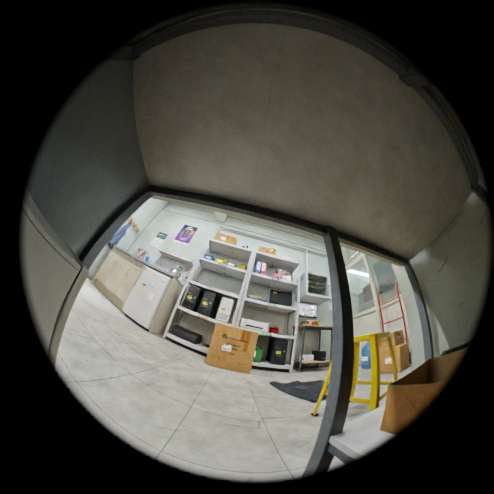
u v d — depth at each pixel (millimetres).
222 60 125
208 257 2189
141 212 2523
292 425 210
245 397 468
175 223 3077
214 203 439
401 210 302
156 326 1276
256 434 158
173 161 368
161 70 115
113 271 1420
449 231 202
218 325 1251
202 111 240
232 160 350
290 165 331
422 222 284
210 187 436
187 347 1347
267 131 271
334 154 272
